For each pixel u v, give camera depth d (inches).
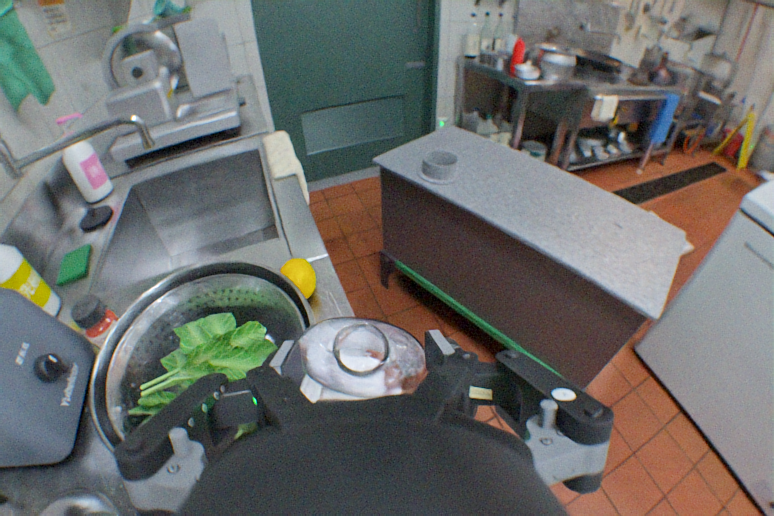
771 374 27.59
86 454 12.31
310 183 91.68
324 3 62.45
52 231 24.74
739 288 30.83
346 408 3.88
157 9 42.24
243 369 12.99
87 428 13.27
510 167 44.51
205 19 34.72
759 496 28.31
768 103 92.88
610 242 33.20
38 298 16.97
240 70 62.08
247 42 58.91
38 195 23.28
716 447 35.64
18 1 19.95
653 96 71.06
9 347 10.35
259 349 13.87
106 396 11.38
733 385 32.86
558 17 76.69
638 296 27.72
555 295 35.36
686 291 38.50
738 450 32.09
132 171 33.91
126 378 12.91
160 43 34.28
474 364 4.82
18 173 18.46
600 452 2.93
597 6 77.38
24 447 9.91
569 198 39.16
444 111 87.63
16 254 15.51
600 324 32.25
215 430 4.50
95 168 27.71
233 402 4.61
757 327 29.07
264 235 41.14
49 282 20.90
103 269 22.31
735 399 32.63
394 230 53.12
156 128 35.39
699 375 38.08
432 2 67.34
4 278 14.54
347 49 71.40
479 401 4.95
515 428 4.39
